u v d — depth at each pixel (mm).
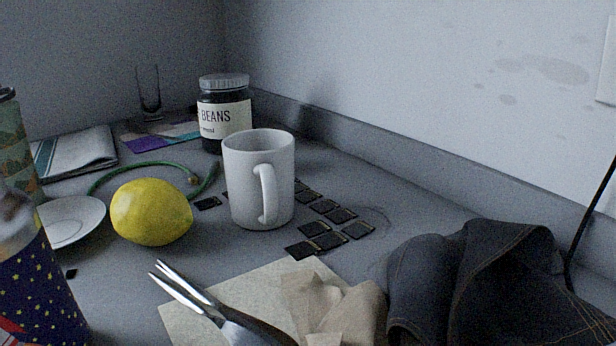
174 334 242
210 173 498
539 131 321
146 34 816
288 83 721
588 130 275
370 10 479
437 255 285
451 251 303
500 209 367
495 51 341
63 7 676
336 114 595
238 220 381
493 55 344
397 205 425
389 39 466
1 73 644
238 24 847
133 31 795
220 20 913
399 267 276
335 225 388
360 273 312
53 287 186
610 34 226
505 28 322
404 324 204
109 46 774
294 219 401
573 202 297
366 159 551
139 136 695
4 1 591
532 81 314
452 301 230
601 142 266
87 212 393
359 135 551
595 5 235
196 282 303
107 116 834
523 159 345
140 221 311
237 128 568
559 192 315
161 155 598
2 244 150
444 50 397
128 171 536
